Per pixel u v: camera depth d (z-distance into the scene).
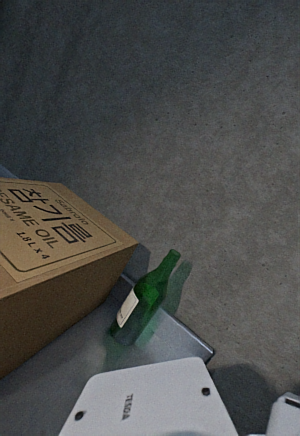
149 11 0.477
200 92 0.442
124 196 0.527
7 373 0.273
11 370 0.277
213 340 0.457
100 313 0.442
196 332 0.471
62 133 0.598
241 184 0.419
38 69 0.622
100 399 0.116
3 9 0.665
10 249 0.233
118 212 0.537
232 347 0.442
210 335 0.459
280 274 0.400
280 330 0.405
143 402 0.108
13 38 0.655
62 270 0.245
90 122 0.558
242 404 0.440
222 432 0.084
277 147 0.392
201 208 0.453
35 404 0.268
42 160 0.635
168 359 0.426
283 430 0.092
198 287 0.464
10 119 0.682
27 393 0.273
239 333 0.435
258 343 0.422
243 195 0.419
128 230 0.528
